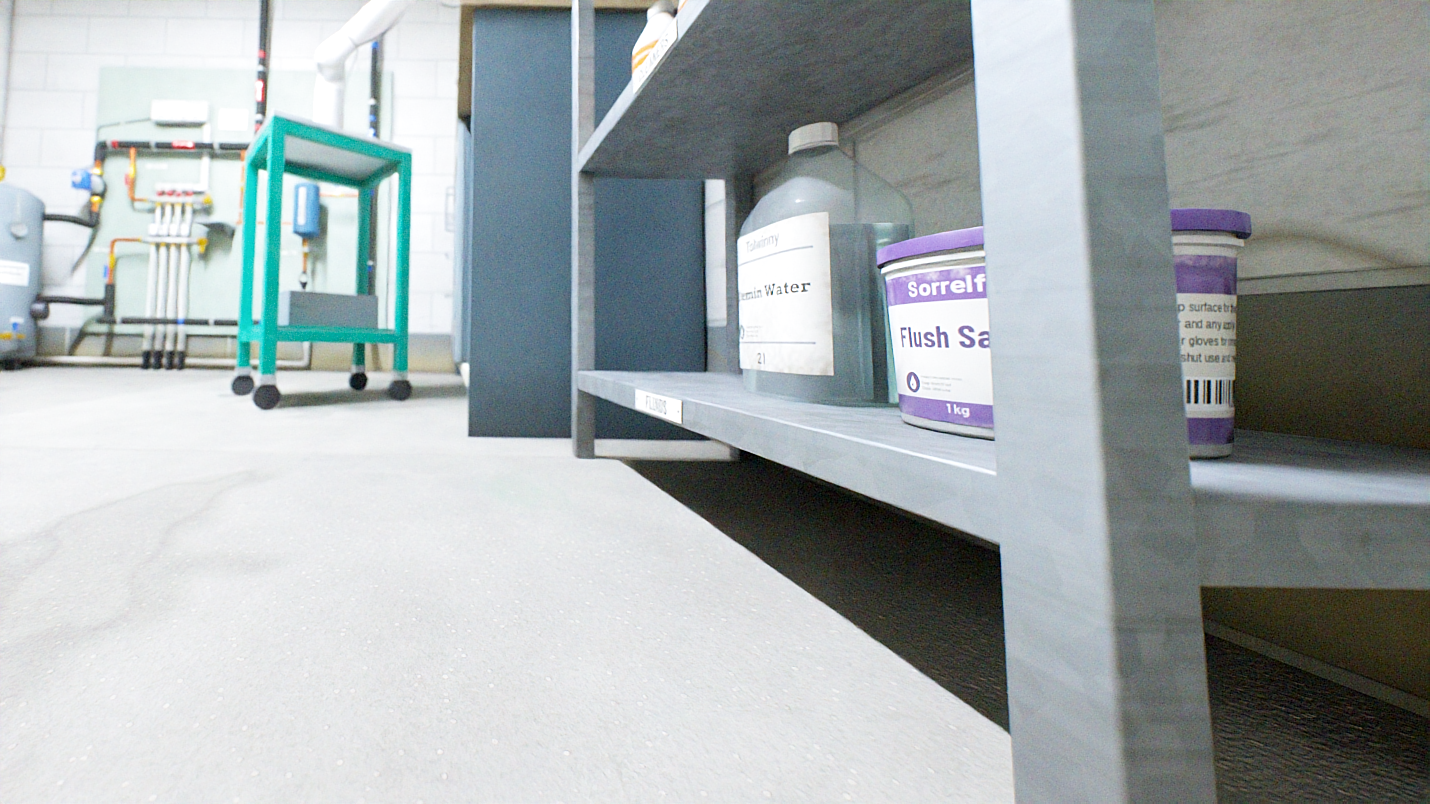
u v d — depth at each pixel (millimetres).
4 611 311
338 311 1360
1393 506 150
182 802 186
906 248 270
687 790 194
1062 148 159
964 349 246
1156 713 143
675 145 665
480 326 910
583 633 298
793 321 387
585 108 784
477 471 665
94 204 2538
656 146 670
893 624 314
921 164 503
